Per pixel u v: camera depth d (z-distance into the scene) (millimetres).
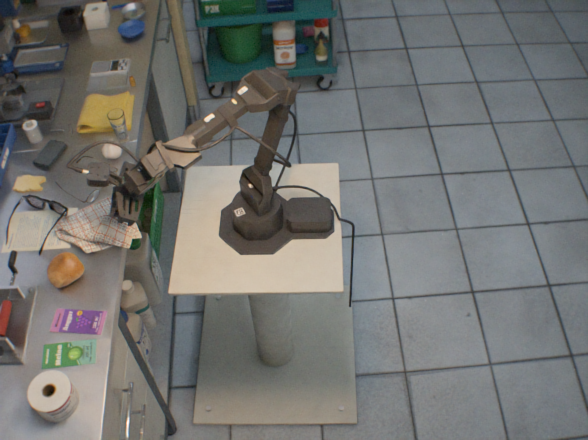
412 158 2841
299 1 2866
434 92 3108
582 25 3429
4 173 1700
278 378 2215
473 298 2387
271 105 1386
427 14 3523
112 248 1529
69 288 1463
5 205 1632
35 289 1453
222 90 3115
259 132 2985
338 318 2350
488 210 2642
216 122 1381
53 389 1273
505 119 2973
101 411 1274
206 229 1724
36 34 2106
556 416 2084
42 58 1995
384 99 3089
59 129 1791
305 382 2201
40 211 1612
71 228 1539
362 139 2927
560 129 2920
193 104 2970
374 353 2270
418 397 2159
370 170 2807
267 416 2131
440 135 2923
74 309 1426
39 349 1367
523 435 2052
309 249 1668
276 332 2060
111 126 1774
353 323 2349
